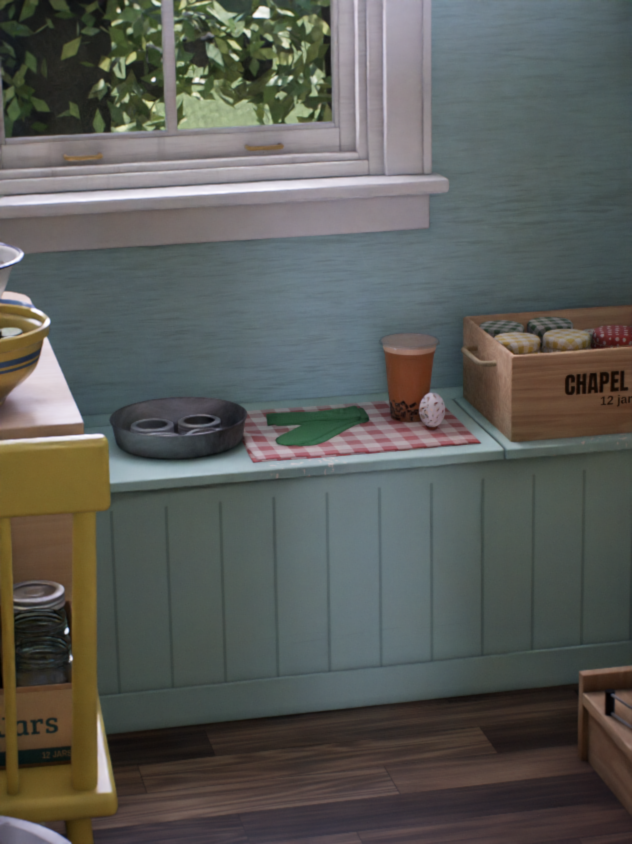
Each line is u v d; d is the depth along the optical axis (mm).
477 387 3866
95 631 2382
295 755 3579
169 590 3629
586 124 3953
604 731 3445
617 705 3456
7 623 2354
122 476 3550
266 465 3594
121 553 3593
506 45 3880
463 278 3982
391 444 3680
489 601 3765
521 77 3902
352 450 3651
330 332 3954
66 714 2502
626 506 3773
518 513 3731
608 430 3725
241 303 3902
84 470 2288
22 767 2512
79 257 3815
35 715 2496
